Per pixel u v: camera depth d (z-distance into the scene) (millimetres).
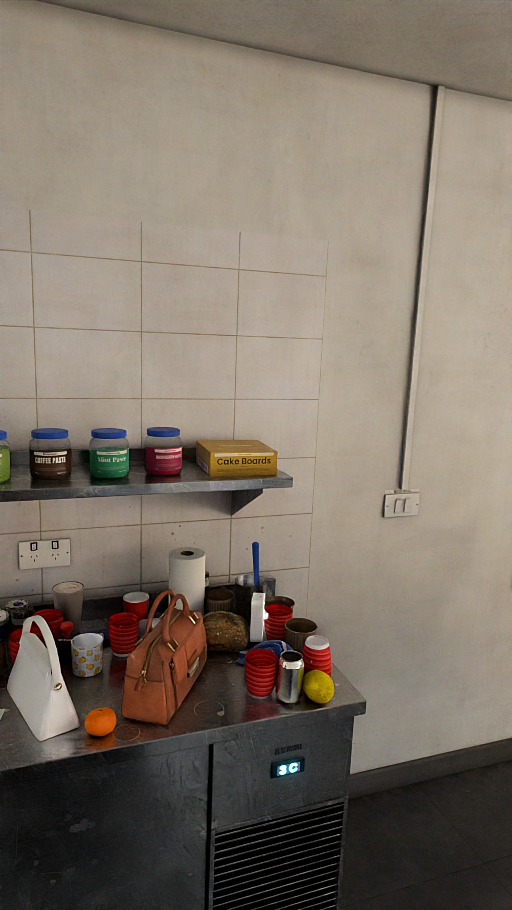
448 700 2522
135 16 1617
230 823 1490
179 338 1853
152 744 1350
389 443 2182
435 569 2365
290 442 2048
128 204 1731
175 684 1421
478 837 2268
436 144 1999
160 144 1729
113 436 1596
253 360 1947
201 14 1593
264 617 1786
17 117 1599
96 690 1529
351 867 2116
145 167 1727
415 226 2049
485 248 2158
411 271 2077
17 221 1645
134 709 1403
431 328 2147
